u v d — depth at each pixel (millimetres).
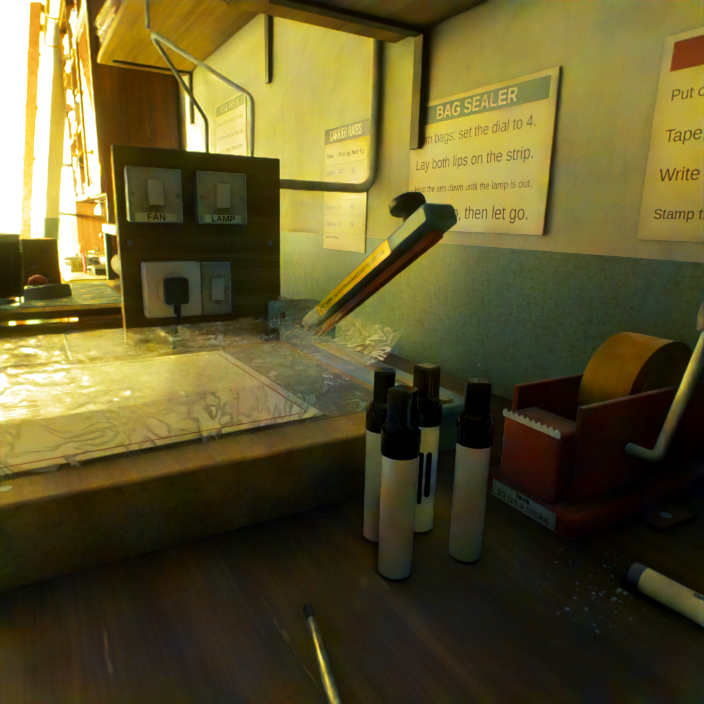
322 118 1186
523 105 710
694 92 530
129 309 843
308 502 460
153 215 801
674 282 567
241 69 1575
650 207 578
